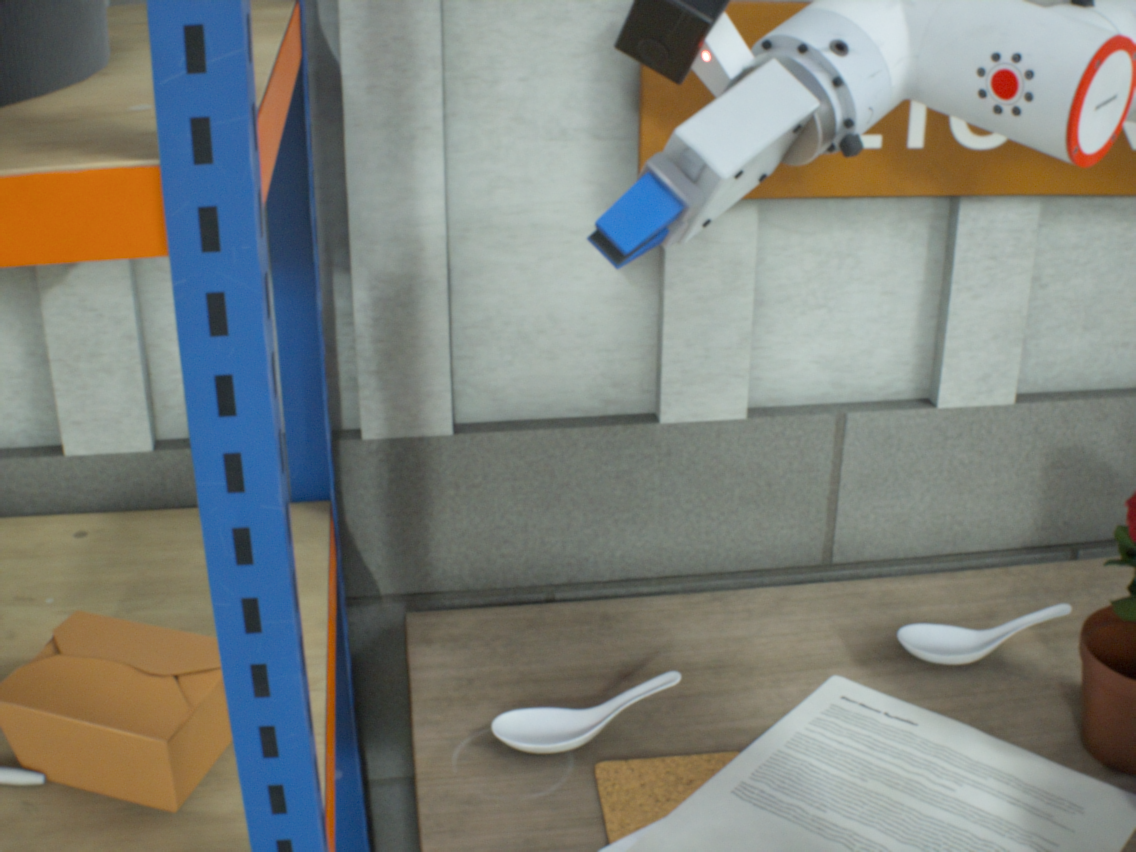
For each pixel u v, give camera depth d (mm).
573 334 1181
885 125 1103
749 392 1227
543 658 1162
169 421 1163
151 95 677
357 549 1215
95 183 556
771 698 1111
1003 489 1284
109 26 891
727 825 966
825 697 1110
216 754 862
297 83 1032
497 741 1060
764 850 942
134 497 1164
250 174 562
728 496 1244
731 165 717
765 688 1123
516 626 1205
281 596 649
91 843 788
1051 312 1235
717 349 1181
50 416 1145
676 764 1030
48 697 812
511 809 988
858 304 1205
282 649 661
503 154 1106
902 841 947
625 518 1239
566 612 1226
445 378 1158
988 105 762
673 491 1234
